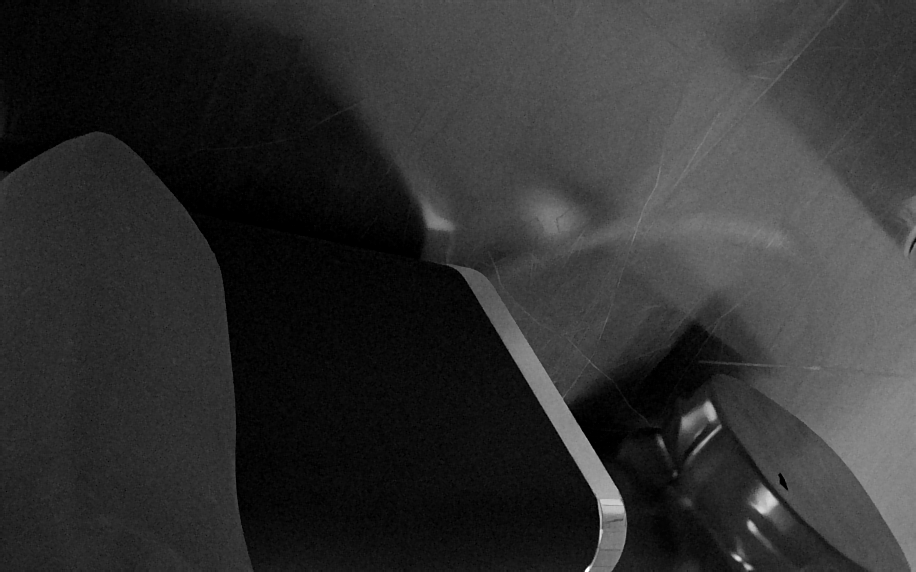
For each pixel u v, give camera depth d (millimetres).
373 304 122
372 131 124
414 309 126
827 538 161
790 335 191
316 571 98
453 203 137
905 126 164
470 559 108
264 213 126
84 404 64
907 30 149
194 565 63
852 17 142
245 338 106
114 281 72
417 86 122
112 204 76
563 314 161
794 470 171
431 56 120
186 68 109
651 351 176
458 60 122
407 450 108
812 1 137
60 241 72
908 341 212
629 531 161
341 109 120
